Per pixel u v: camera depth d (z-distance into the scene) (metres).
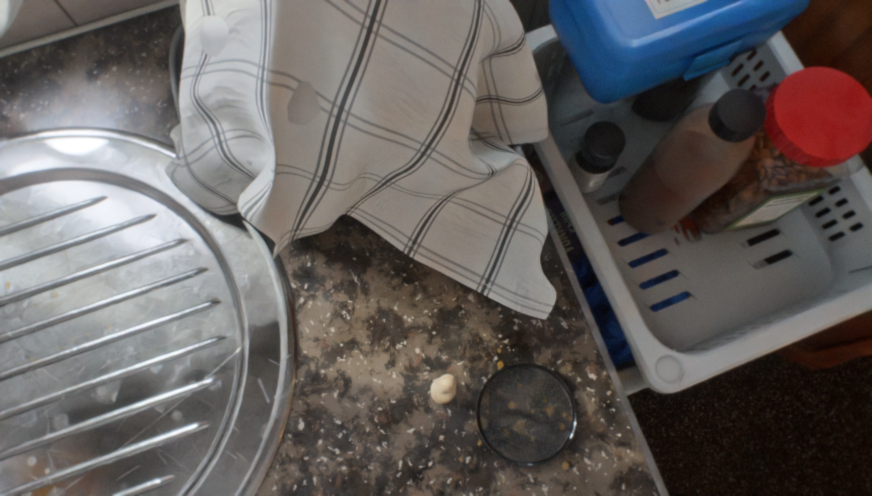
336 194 0.473
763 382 1.443
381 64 0.410
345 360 0.559
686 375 0.616
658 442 1.412
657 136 0.773
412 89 0.425
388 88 0.417
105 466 0.545
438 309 0.570
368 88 0.411
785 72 0.702
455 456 0.538
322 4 0.386
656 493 0.529
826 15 0.686
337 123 0.421
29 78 0.634
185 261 0.589
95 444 0.550
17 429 0.554
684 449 1.408
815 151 0.556
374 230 0.579
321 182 0.462
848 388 1.438
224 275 0.585
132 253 0.592
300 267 0.581
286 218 0.473
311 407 0.549
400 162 0.470
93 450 0.548
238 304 0.574
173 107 0.624
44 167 0.607
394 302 0.572
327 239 0.588
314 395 0.552
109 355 0.569
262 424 0.544
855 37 0.660
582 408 0.547
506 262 0.575
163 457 0.546
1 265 0.587
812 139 0.559
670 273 0.856
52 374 0.566
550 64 0.754
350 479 0.534
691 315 0.717
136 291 0.580
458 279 0.576
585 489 0.530
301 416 0.548
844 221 0.695
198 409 0.555
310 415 0.548
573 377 0.554
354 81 0.407
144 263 0.590
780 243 0.737
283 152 0.440
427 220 0.580
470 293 0.574
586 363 0.557
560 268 0.579
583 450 0.538
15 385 0.564
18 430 0.554
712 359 0.620
